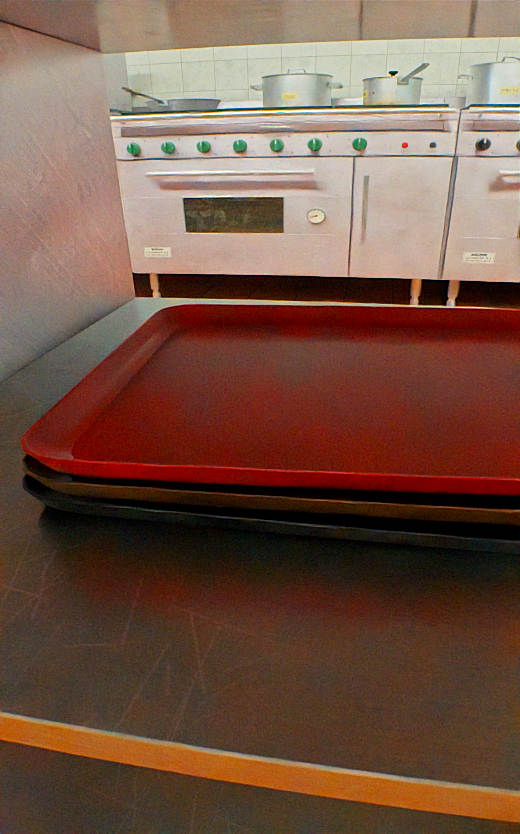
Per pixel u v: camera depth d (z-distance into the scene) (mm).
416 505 269
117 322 691
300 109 1872
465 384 395
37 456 280
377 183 2023
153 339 487
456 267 2148
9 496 348
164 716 208
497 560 286
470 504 296
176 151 2077
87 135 624
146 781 445
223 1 426
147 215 2239
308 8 452
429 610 256
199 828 410
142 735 201
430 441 321
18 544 305
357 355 453
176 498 292
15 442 413
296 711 210
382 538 289
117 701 215
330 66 2463
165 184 2156
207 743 198
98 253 683
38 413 458
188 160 2089
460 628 246
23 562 291
